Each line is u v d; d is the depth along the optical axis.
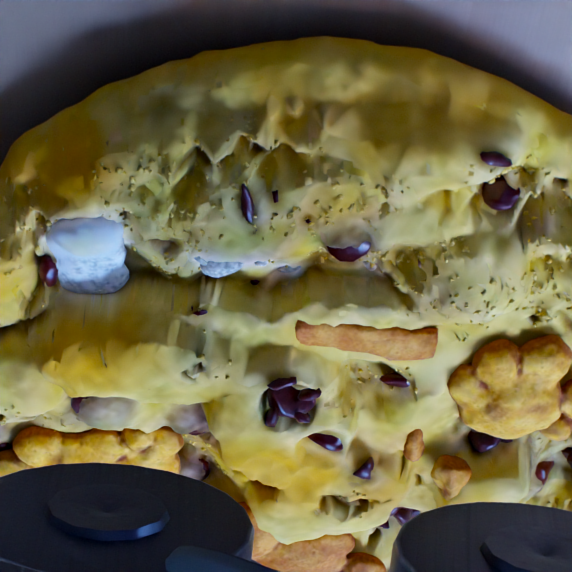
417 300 0.134
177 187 0.129
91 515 0.072
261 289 0.138
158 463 0.152
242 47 0.127
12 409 0.145
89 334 0.137
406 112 0.125
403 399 0.144
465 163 0.124
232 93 0.125
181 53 0.130
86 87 0.134
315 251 0.134
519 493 0.148
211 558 0.068
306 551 0.159
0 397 0.143
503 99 0.126
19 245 0.134
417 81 0.124
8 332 0.141
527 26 0.127
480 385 0.140
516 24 0.127
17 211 0.133
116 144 0.127
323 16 0.127
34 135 0.132
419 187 0.126
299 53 0.124
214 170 0.126
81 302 0.139
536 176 0.130
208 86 0.125
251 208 0.127
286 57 0.124
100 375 0.137
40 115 0.136
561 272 0.133
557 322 0.137
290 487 0.150
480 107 0.126
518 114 0.127
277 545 0.158
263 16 0.127
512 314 0.136
